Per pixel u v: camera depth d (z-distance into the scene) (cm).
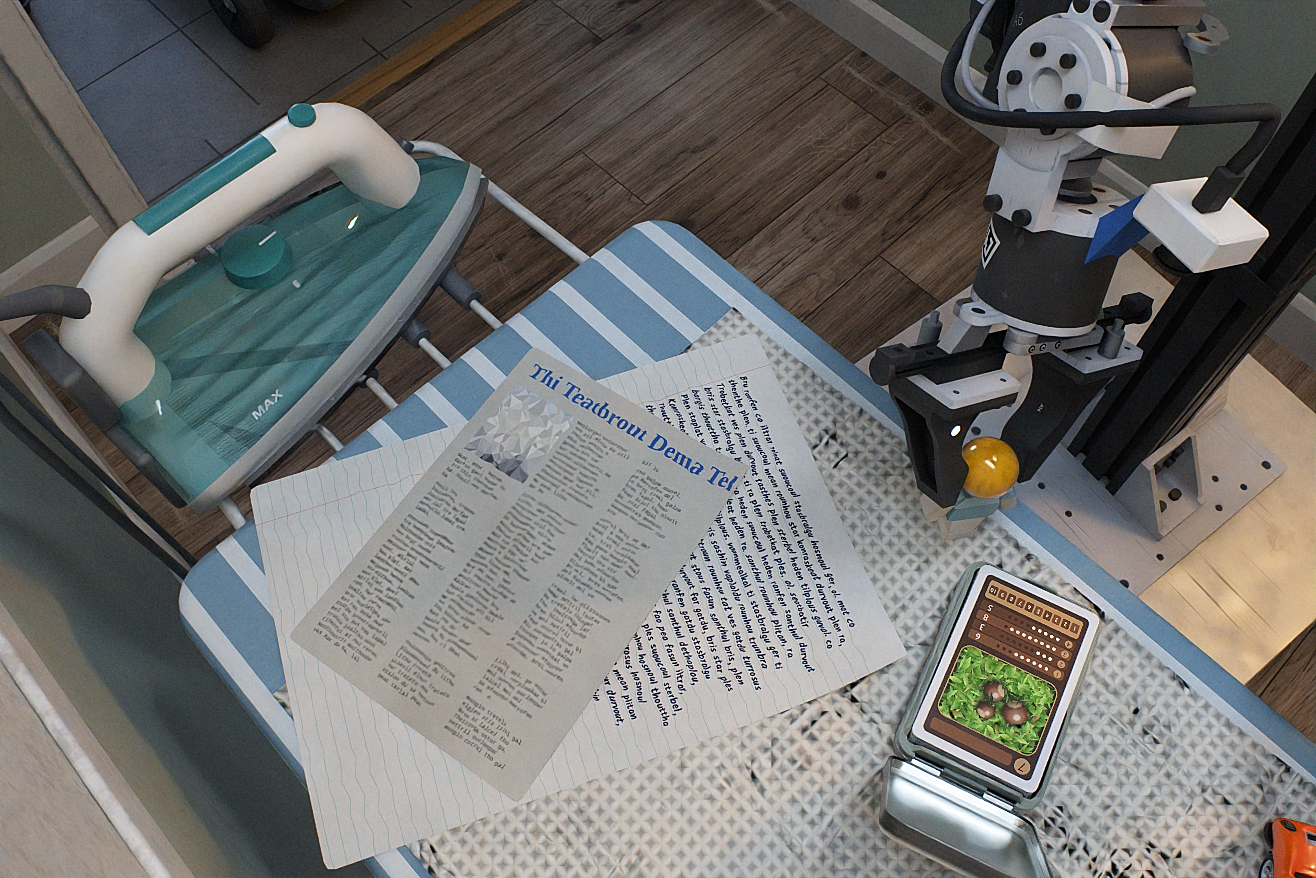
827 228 176.8
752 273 172.9
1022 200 45.0
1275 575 99.6
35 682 46.6
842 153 183.8
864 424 62.6
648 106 188.9
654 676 56.2
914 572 58.6
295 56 195.4
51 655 55.4
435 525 60.0
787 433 62.3
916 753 52.7
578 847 52.4
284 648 57.0
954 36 178.1
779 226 177.0
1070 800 53.2
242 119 188.8
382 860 52.4
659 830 52.8
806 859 52.1
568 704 55.5
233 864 56.3
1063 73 42.2
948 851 42.0
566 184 181.3
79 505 108.9
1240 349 82.3
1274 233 71.0
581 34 197.0
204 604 58.2
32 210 159.9
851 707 55.4
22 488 85.7
